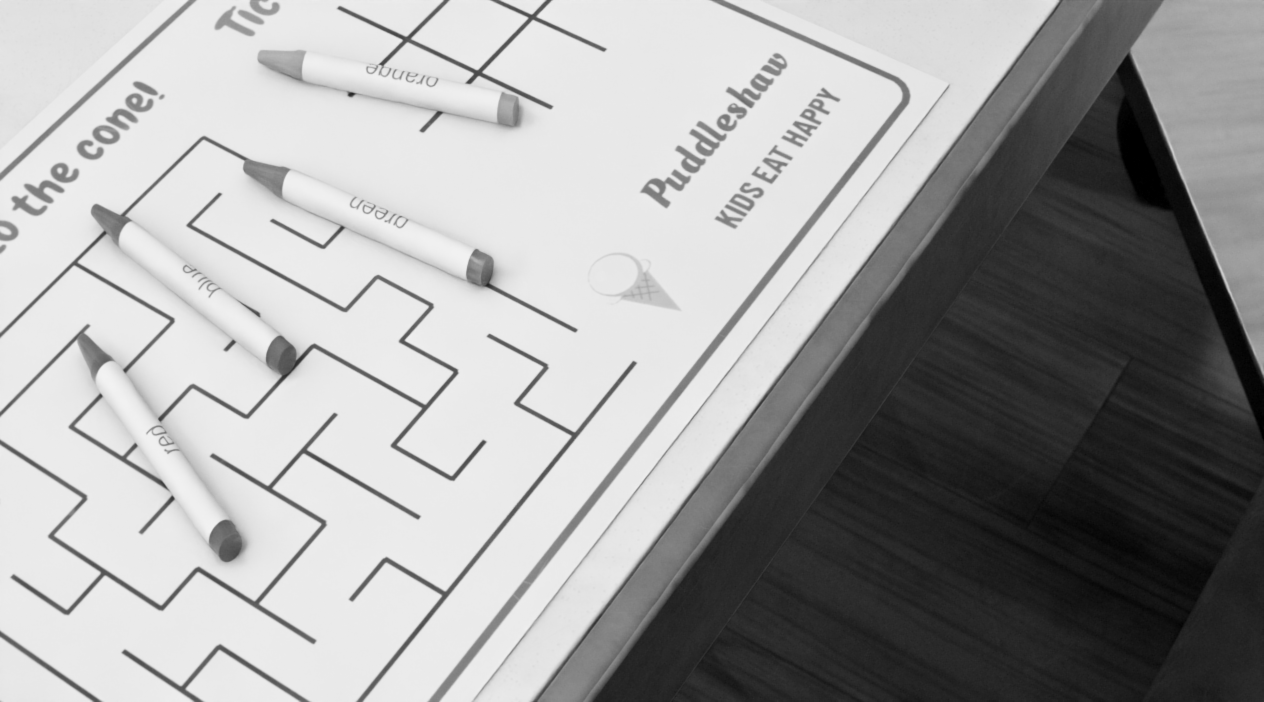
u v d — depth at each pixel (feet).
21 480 2.433
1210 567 5.909
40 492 2.422
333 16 2.919
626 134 2.773
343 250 2.651
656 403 2.499
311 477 2.435
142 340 2.563
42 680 2.267
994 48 2.876
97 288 2.615
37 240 2.666
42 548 2.374
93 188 2.721
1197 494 6.068
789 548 5.966
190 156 2.755
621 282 2.615
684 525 2.395
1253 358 5.148
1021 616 5.818
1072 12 2.920
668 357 2.542
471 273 2.601
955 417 6.247
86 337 2.535
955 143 2.772
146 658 2.285
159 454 2.419
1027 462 6.143
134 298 2.605
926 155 2.751
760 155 2.748
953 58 2.864
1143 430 6.213
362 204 2.655
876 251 2.653
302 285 2.616
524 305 2.594
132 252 2.626
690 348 2.550
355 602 2.330
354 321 2.580
